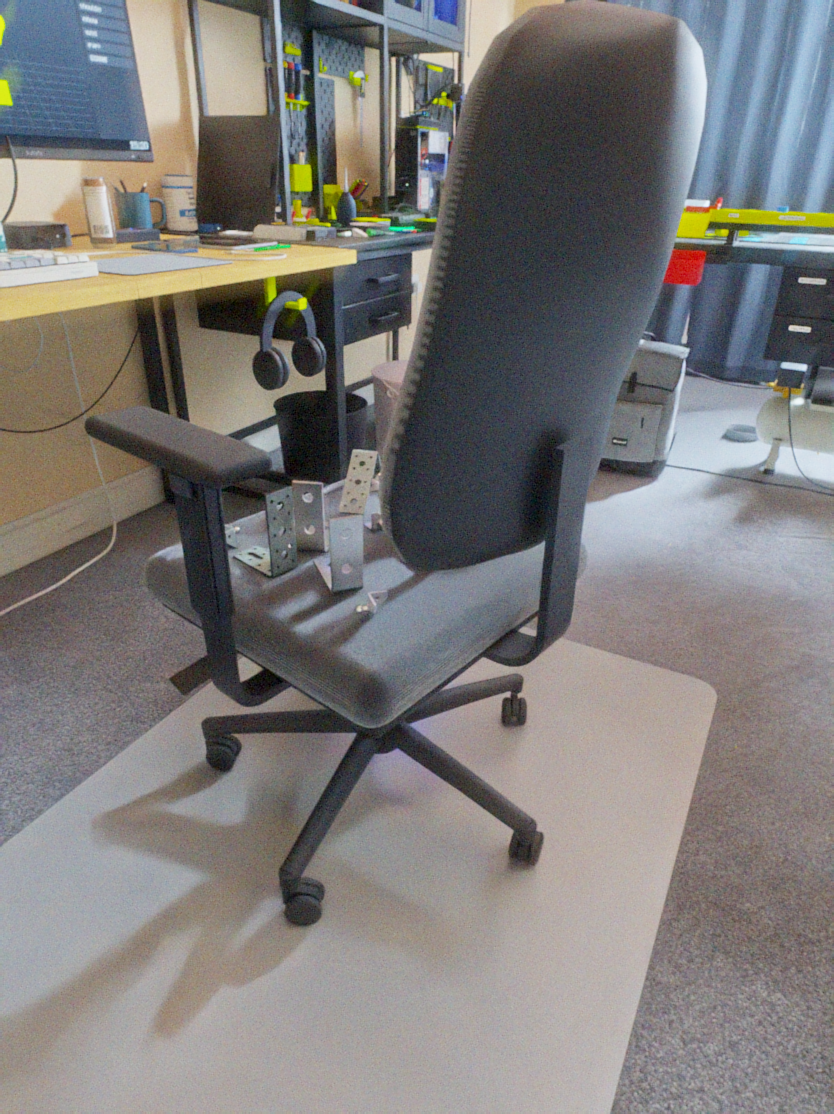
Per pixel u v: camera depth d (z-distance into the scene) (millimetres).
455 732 1326
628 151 588
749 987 921
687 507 2250
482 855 1089
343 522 863
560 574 824
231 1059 833
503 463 711
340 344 1693
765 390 3511
